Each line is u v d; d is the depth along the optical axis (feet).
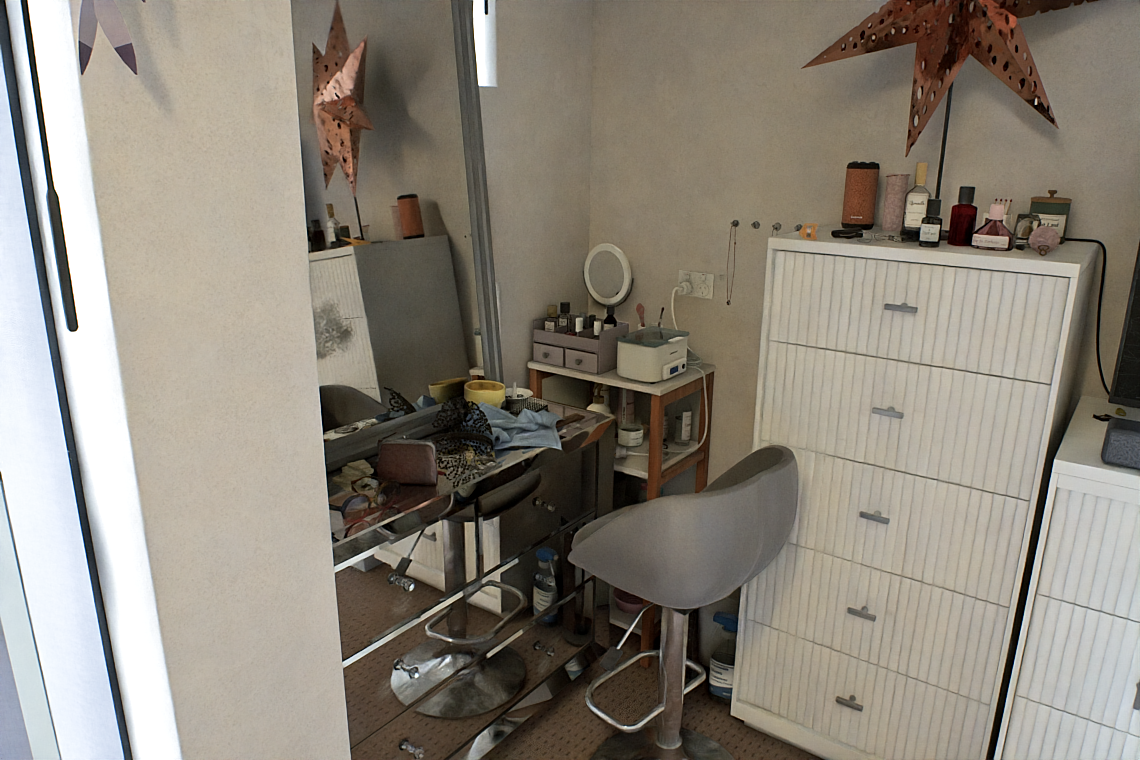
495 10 6.849
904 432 5.605
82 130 2.632
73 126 2.663
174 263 2.941
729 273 7.667
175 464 3.080
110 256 2.753
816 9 6.668
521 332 7.888
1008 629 5.430
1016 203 6.121
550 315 7.838
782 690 6.663
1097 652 4.923
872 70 6.519
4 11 2.774
